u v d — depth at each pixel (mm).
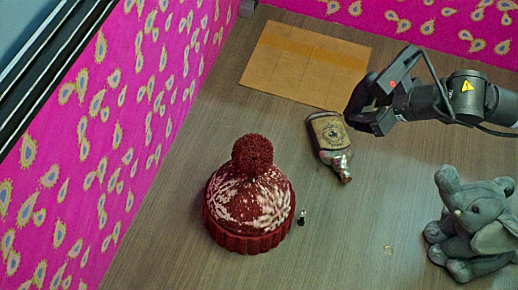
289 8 1746
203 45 1461
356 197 1362
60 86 825
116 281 1203
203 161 1400
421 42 1681
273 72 1587
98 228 1110
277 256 1259
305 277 1233
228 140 1442
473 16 1568
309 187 1372
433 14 1603
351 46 1668
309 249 1273
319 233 1299
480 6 1540
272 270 1238
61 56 728
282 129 1474
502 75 1638
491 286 1245
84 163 971
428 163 1435
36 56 719
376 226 1318
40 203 861
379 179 1397
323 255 1267
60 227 949
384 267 1258
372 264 1260
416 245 1295
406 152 1452
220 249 1261
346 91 1560
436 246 1266
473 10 1555
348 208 1343
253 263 1246
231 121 1480
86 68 887
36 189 838
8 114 657
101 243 1147
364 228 1313
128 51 1022
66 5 774
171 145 1423
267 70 1591
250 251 1242
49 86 720
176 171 1377
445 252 1241
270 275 1231
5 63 776
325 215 1328
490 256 1201
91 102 935
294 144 1447
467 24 1591
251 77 1571
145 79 1138
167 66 1242
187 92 1437
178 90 1362
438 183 1103
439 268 1264
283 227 1233
